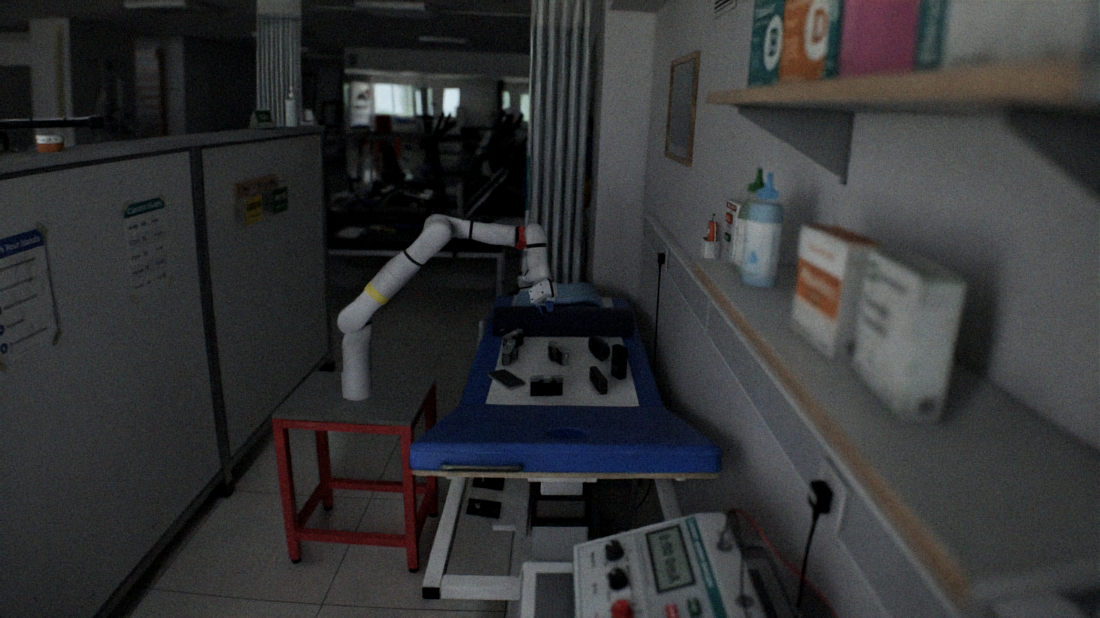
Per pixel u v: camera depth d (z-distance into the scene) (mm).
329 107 15156
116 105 7376
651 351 2949
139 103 8893
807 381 626
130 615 1721
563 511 1841
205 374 2233
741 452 1510
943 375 539
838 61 616
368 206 5889
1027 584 347
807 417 1028
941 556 372
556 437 1524
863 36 577
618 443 1344
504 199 8233
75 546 1487
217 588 1903
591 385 2164
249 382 2594
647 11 3142
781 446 1127
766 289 959
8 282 1293
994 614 591
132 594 1808
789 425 1094
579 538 1852
